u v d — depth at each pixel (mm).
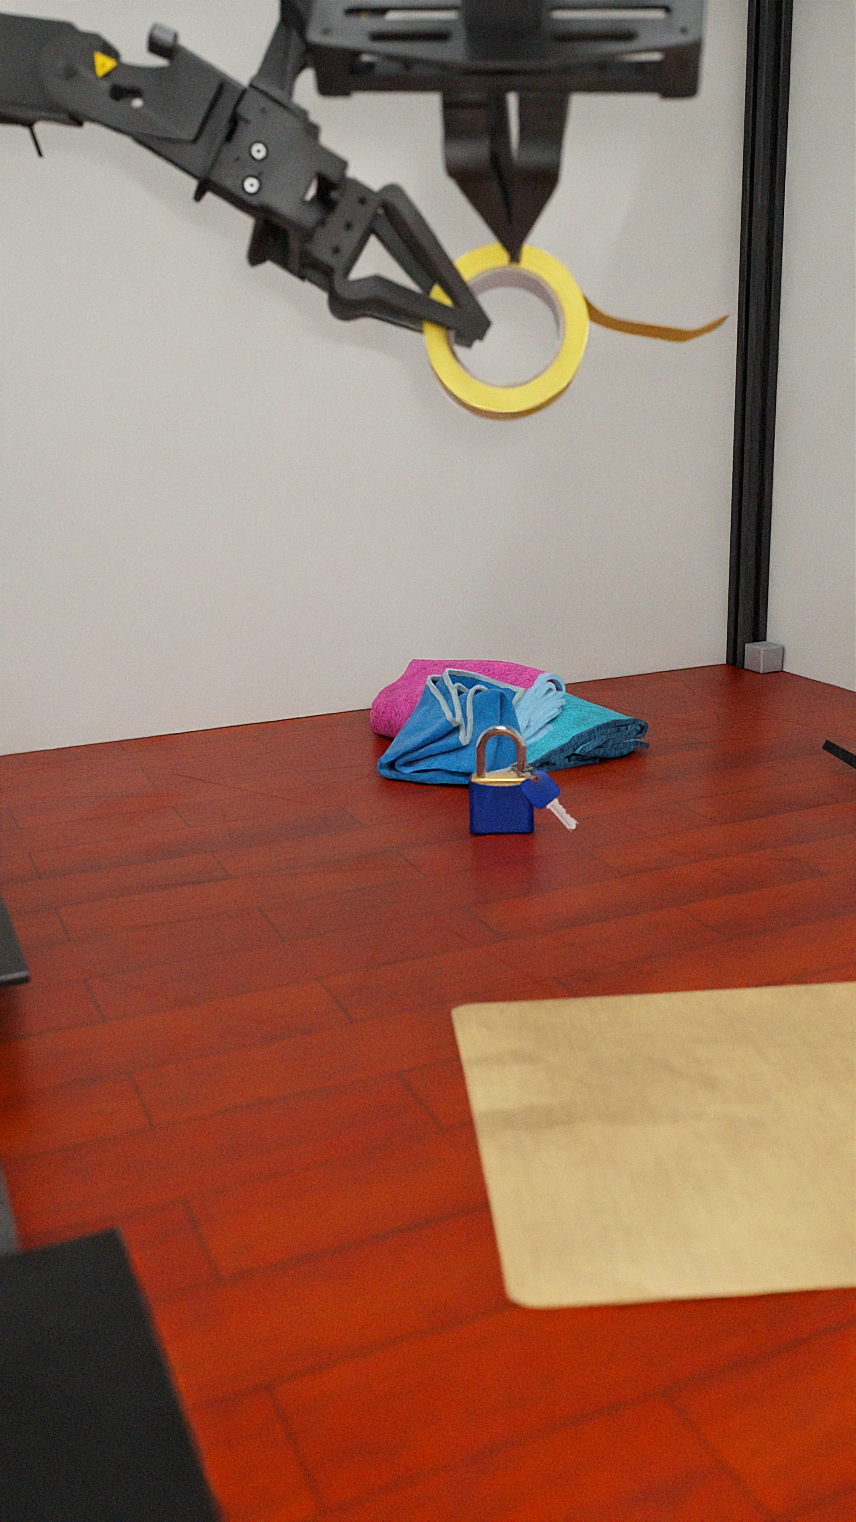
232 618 1210
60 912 814
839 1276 469
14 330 1082
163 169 1097
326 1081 611
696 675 1385
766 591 1396
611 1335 446
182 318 1131
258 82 614
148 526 1161
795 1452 396
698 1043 633
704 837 911
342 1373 432
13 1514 324
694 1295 462
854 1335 443
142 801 1023
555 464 1299
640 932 762
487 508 1282
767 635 1410
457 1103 589
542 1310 459
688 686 1339
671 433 1341
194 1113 587
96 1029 666
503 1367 433
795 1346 439
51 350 1096
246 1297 469
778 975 704
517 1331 449
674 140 1267
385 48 511
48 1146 565
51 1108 595
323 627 1246
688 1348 439
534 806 986
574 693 1323
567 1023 656
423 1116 580
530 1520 375
